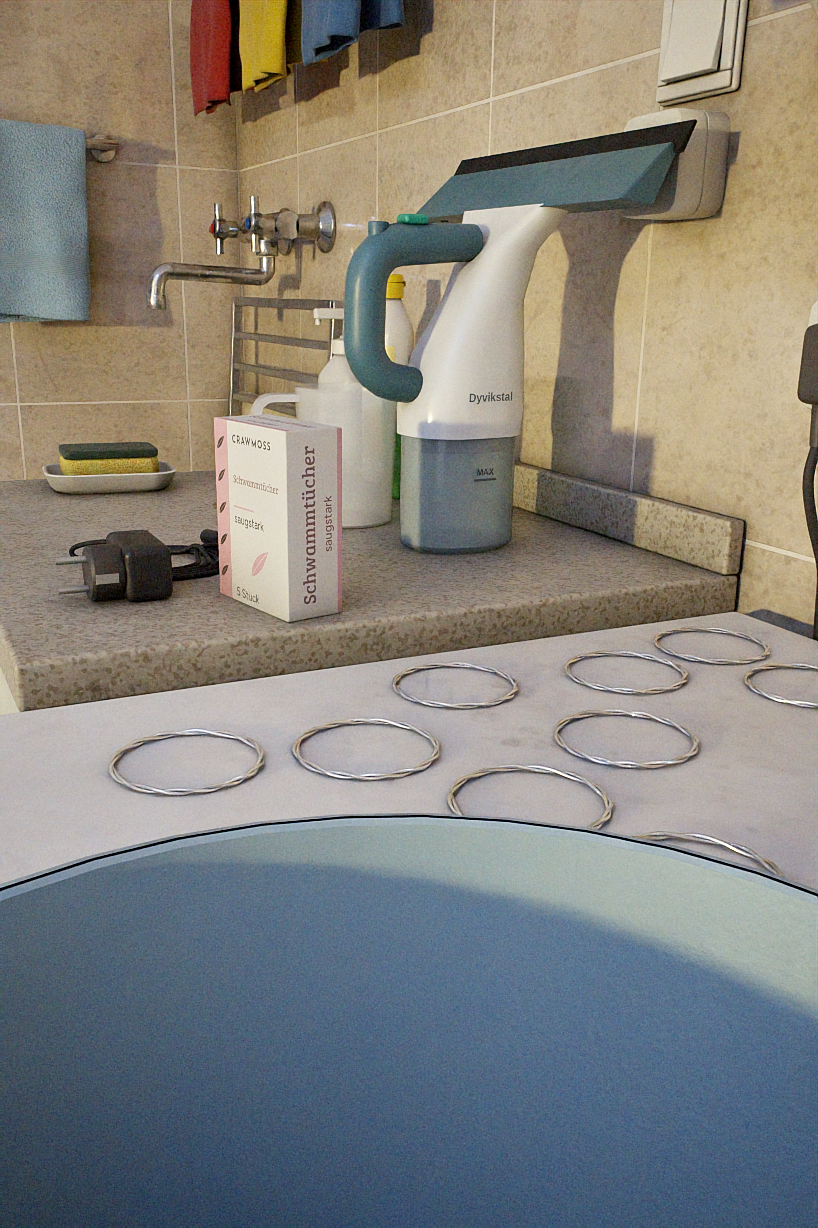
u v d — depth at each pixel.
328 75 1.348
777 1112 0.132
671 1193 0.142
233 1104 0.145
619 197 0.714
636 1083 0.143
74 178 1.518
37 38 1.521
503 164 0.892
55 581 0.747
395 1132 0.151
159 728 0.539
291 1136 0.149
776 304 0.743
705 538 0.804
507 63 0.999
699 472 0.829
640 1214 0.145
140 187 1.627
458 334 0.805
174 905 0.137
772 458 0.761
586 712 0.561
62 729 0.536
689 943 0.136
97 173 1.597
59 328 1.628
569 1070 0.146
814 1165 0.130
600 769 0.500
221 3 1.402
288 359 1.584
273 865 0.141
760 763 0.510
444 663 0.632
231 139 1.666
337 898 0.144
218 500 0.705
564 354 0.968
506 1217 0.153
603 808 0.462
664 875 0.136
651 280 0.854
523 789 0.479
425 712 0.565
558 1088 0.147
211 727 0.541
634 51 0.844
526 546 0.877
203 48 1.490
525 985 0.145
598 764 0.506
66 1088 0.133
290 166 1.492
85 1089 0.134
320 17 1.123
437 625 0.694
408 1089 0.150
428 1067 0.150
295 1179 0.151
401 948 0.146
